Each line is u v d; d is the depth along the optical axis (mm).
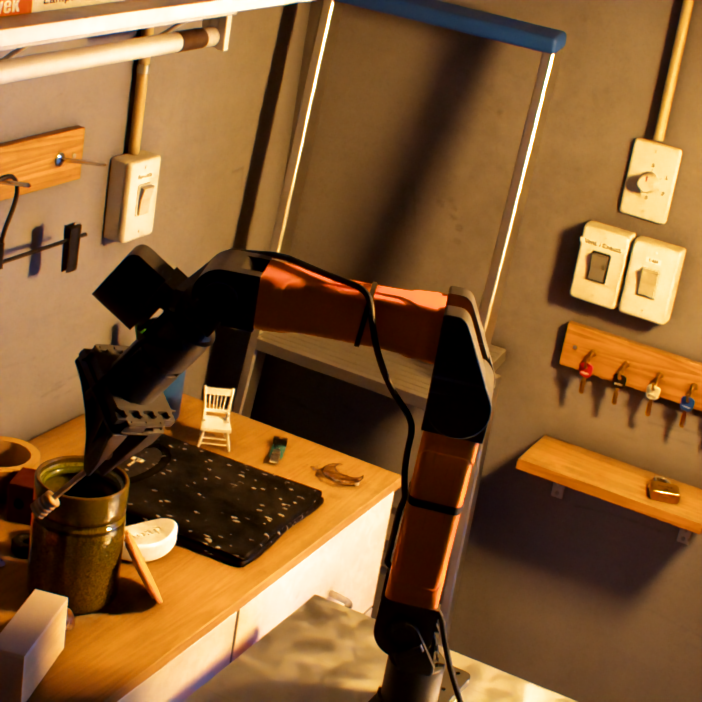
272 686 1662
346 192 2498
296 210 2400
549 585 2516
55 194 1986
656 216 2258
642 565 2427
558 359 2401
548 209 2343
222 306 1479
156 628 1719
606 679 2512
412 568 1568
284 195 2372
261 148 2443
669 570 2407
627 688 2498
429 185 2426
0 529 1863
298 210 2549
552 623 2532
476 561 2569
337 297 1478
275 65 2399
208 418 2171
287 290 1476
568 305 2369
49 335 2074
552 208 2339
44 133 1918
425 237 2453
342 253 2532
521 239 2377
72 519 1661
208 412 2273
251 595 1832
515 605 2556
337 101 2462
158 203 2219
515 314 2416
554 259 2360
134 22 1673
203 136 2273
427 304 1475
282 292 1477
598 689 2524
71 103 1955
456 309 1466
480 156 2372
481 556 2562
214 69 2241
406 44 2379
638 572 2434
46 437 2113
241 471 2074
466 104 2360
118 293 1499
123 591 1779
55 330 2083
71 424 2163
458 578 2407
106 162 2068
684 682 2446
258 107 2393
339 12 2322
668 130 2222
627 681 2495
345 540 2053
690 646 2424
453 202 2414
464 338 1453
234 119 2338
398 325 1478
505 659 2593
